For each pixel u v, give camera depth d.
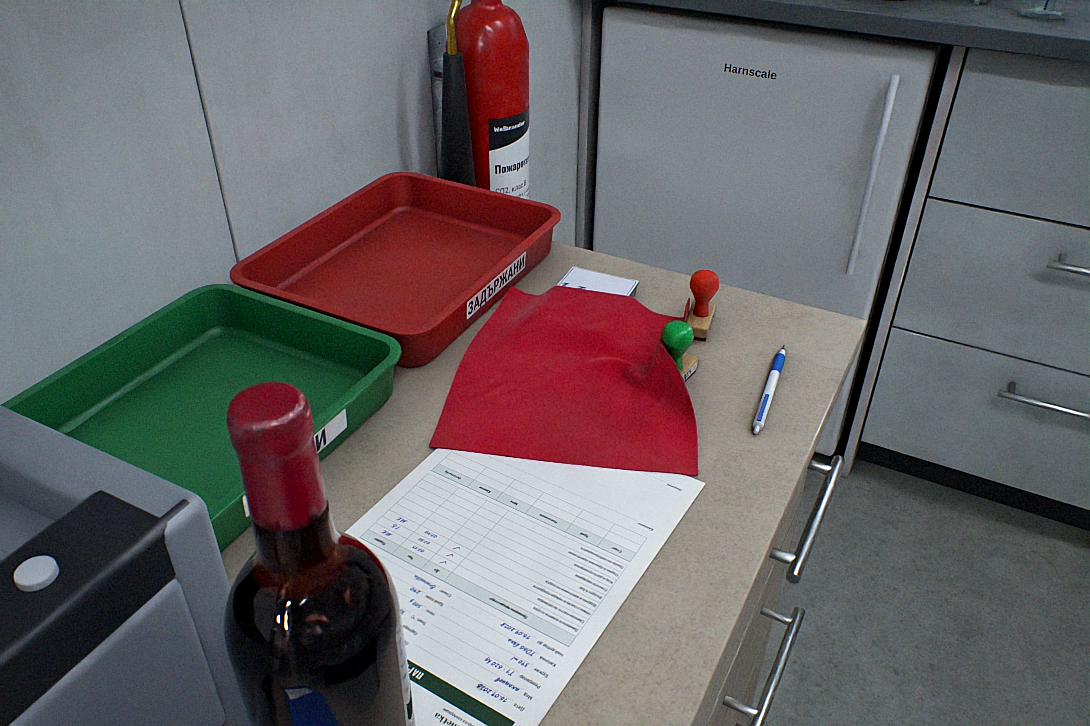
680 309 0.943
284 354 0.865
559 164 1.664
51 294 0.799
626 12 1.527
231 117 0.927
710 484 0.726
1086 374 1.477
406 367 0.855
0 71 0.705
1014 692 1.413
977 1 1.356
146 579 0.393
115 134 0.812
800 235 1.583
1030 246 1.414
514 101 1.176
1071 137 1.310
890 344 1.615
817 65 1.421
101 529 0.392
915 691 1.413
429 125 1.251
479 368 0.852
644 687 0.572
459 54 1.106
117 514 0.399
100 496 0.408
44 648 0.353
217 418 0.785
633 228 1.740
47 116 0.749
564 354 0.872
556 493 0.715
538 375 0.844
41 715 0.359
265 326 0.873
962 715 1.380
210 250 0.953
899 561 1.632
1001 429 1.598
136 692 0.404
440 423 0.785
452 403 0.808
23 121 0.732
